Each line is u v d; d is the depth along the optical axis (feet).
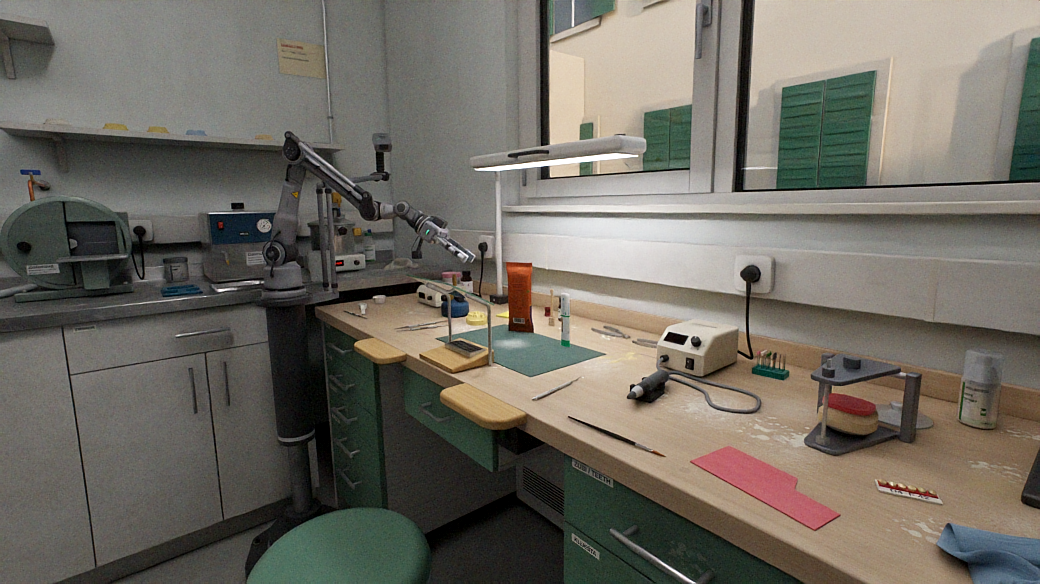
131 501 5.003
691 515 1.994
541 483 4.659
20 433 4.442
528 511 6.211
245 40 6.884
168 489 5.193
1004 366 2.718
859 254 3.062
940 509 1.875
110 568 5.121
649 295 4.512
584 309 5.087
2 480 4.408
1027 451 2.305
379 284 6.395
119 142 6.146
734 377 3.298
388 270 7.037
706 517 1.940
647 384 2.934
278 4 7.096
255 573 3.013
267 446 5.779
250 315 5.517
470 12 6.208
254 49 6.965
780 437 2.445
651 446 2.381
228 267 5.972
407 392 4.157
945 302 2.757
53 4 5.678
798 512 1.846
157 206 6.453
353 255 6.866
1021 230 2.615
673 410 2.791
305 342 5.128
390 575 2.978
